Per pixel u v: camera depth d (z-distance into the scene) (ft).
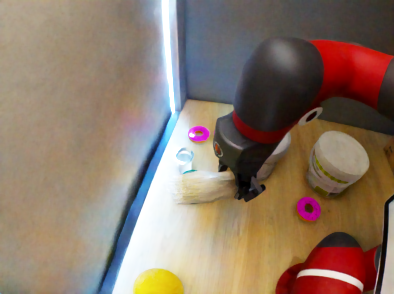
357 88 0.786
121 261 2.050
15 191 0.880
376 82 0.680
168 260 2.098
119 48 1.746
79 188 1.508
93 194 1.720
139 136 2.592
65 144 1.295
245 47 3.161
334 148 2.398
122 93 1.989
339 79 0.730
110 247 2.095
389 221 0.952
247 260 2.111
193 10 2.856
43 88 1.007
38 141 1.038
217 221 2.438
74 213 1.455
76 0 1.045
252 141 0.909
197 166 2.996
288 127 0.803
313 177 2.641
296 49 0.605
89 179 1.640
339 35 2.617
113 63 1.712
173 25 2.697
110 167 1.980
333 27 2.559
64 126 1.259
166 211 2.510
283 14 2.637
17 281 0.816
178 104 3.734
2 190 0.787
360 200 2.582
